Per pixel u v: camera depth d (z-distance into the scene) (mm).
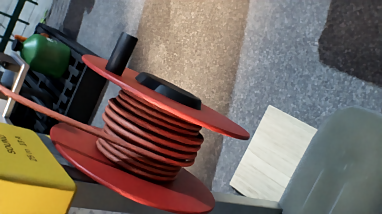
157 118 513
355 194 758
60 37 1736
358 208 748
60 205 400
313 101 995
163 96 505
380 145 764
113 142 492
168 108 444
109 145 530
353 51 951
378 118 794
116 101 558
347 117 820
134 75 589
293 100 1033
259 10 1176
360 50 939
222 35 1250
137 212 590
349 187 768
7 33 2065
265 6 1164
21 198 369
